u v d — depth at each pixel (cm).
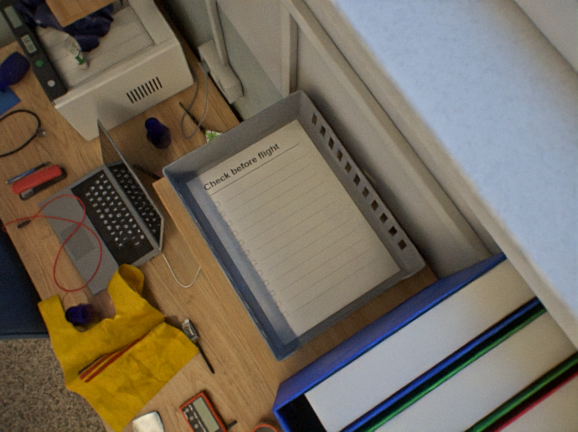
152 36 137.1
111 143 128.9
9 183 149.5
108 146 133.1
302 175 79.8
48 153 152.0
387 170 71.3
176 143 152.9
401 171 67.0
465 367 43.4
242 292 75.1
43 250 144.3
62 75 137.1
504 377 43.2
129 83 139.4
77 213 145.5
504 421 42.1
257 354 73.3
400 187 70.4
